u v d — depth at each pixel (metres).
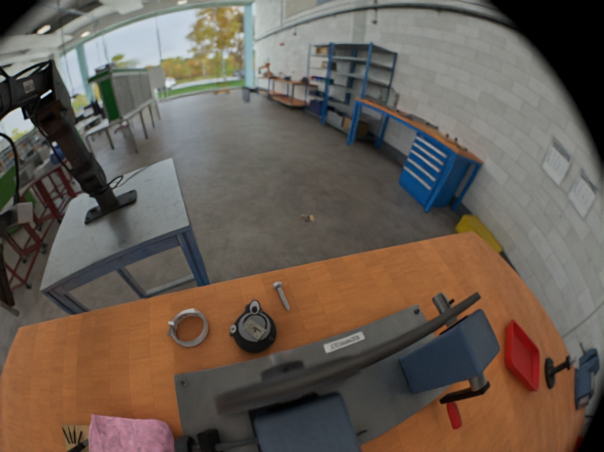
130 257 0.447
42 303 1.265
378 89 2.481
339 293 0.358
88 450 0.181
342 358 0.133
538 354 0.203
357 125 2.869
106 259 0.411
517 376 0.209
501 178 1.207
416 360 0.233
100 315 0.324
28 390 0.209
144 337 0.307
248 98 5.224
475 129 1.267
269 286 0.366
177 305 0.342
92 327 0.309
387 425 0.220
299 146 2.861
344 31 2.180
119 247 0.423
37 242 1.490
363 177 2.352
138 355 0.289
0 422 0.131
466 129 1.399
